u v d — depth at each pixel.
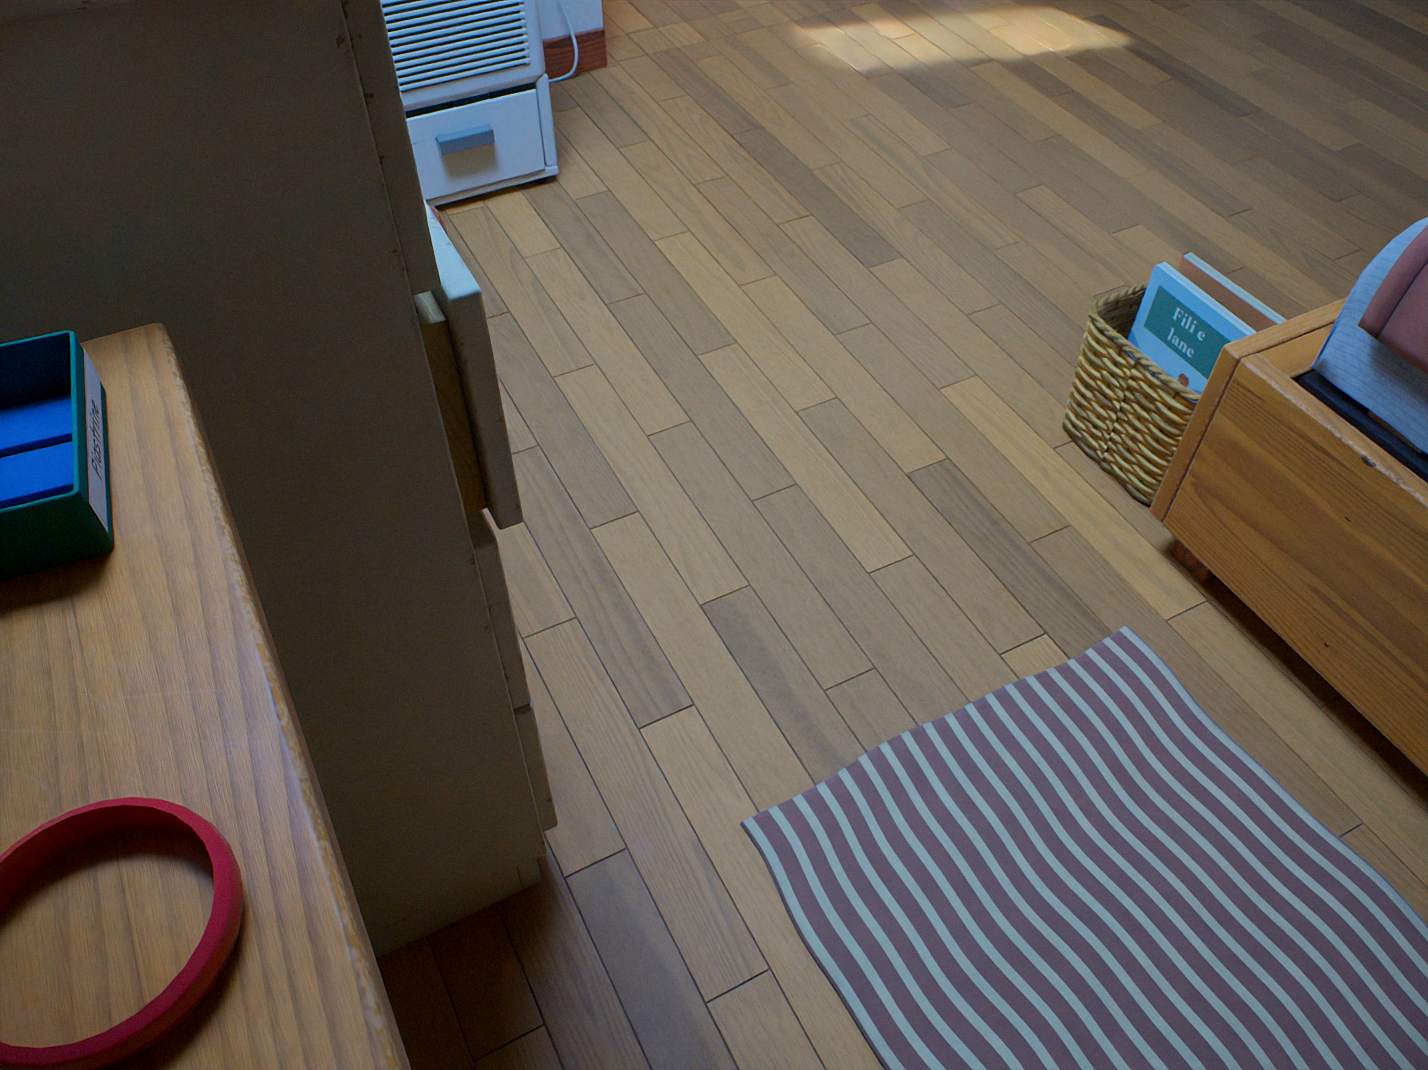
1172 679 1.230
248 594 0.344
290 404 0.554
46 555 0.344
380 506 0.629
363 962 0.270
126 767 0.303
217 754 0.305
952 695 1.221
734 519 1.390
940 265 1.750
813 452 1.470
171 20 0.413
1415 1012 0.997
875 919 1.049
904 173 1.928
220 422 0.542
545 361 1.587
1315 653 1.163
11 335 0.465
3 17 0.376
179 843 0.288
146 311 0.485
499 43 1.676
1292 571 1.152
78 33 0.402
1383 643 1.081
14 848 0.273
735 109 2.070
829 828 1.108
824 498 1.415
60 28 0.398
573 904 1.060
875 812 1.121
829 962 1.020
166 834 0.290
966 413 1.523
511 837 0.965
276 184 0.474
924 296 1.696
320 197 0.487
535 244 1.777
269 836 0.290
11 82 0.403
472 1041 0.978
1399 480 1.005
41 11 0.380
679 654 1.253
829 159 1.956
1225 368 1.137
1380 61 2.222
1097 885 1.072
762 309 1.671
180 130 0.441
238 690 0.319
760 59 2.202
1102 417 1.407
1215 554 1.244
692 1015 0.994
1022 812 1.124
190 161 0.451
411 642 0.723
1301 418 1.074
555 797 1.134
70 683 0.320
